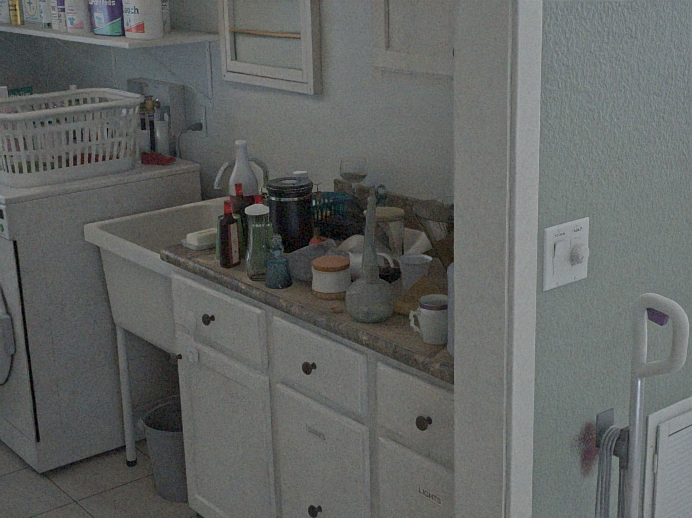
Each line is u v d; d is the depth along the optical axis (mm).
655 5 1966
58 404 3733
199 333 3034
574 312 2004
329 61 3364
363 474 2541
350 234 3127
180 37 3726
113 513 3516
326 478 2661
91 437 3839
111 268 3539
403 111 3140
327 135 3446
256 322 2775
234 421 2983
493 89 1804
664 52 2010
